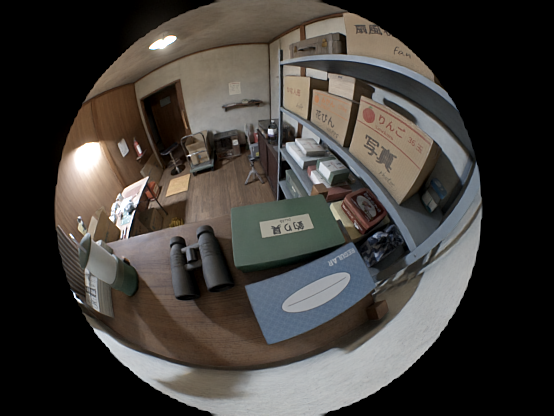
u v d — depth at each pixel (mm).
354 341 161
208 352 171
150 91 1349
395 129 253
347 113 421
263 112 2701
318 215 320
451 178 203
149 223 1569
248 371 149
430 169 260
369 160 416
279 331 153
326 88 580
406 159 256
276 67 1622
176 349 154
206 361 151
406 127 208
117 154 1190
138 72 614
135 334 131
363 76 405
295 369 133
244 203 2148
